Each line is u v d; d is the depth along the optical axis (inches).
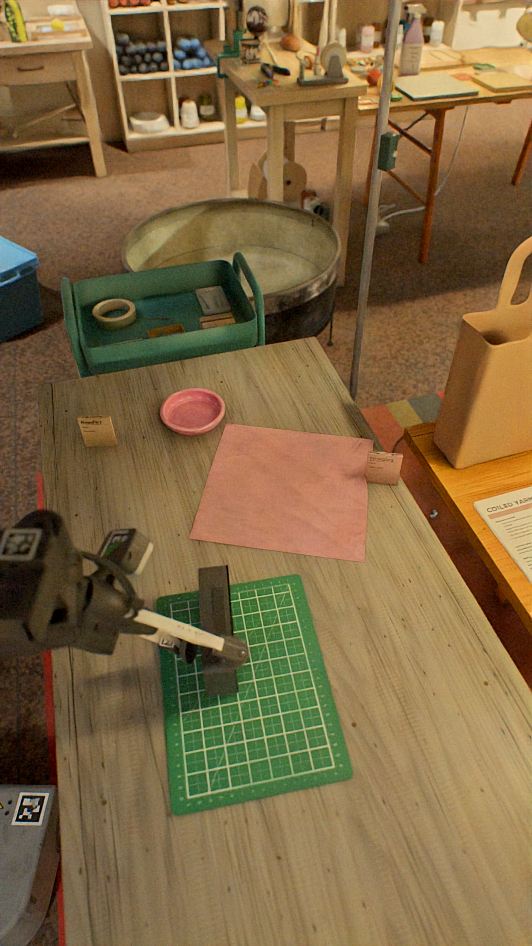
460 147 168.49
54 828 50.10
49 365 100.68
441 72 114.39
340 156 100.91
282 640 34.12
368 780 29.16
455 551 74.09
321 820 27.99
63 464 43.93
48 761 57.66
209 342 55.39
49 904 49.95
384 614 35.33
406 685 32.38
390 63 47.56
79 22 143.31
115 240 131.46
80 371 55.29
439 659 33.39
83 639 24.11
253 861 26.90
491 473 41.93
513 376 37.16
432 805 28.39
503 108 191.80
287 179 122.08
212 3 149.10
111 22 154.85
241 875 26.54
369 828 27.75
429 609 35.53
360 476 42.51
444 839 27.43
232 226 103.00
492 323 38.20
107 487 42.35
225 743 30.28
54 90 161.66
